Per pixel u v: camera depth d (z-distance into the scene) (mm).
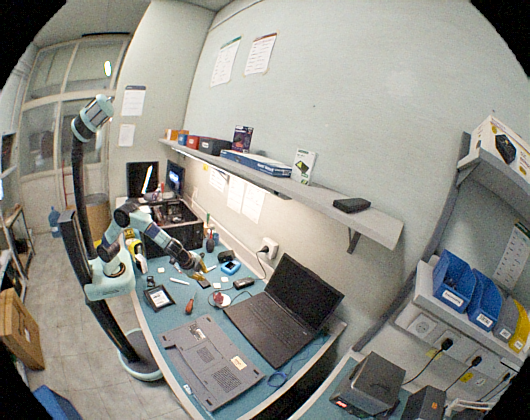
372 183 570
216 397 358
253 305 773
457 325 194
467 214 335
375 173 556
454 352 275
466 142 275
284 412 722
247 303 777
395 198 518
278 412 797
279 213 893
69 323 748
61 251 1351
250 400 389
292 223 845
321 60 591
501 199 223
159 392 715
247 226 1080
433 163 404
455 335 288
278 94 787
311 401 397
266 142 889
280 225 899
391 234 357
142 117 1311
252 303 783
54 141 1159
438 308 238
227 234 1206
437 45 230
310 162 599
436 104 342
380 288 579
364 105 529
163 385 783
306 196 476
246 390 423
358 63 490
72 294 1015
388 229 386
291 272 794
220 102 1139
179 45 1136
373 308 600
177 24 960
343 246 680
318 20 523
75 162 407
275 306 794
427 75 324
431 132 385
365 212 478
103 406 343
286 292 790
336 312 724
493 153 143
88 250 558
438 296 258
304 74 666
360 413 299
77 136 360
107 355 760
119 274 577
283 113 788
